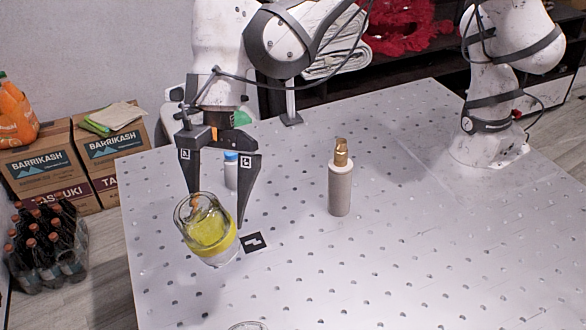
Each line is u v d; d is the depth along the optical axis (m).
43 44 1.770
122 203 1.070
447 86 2.360
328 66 1.721
